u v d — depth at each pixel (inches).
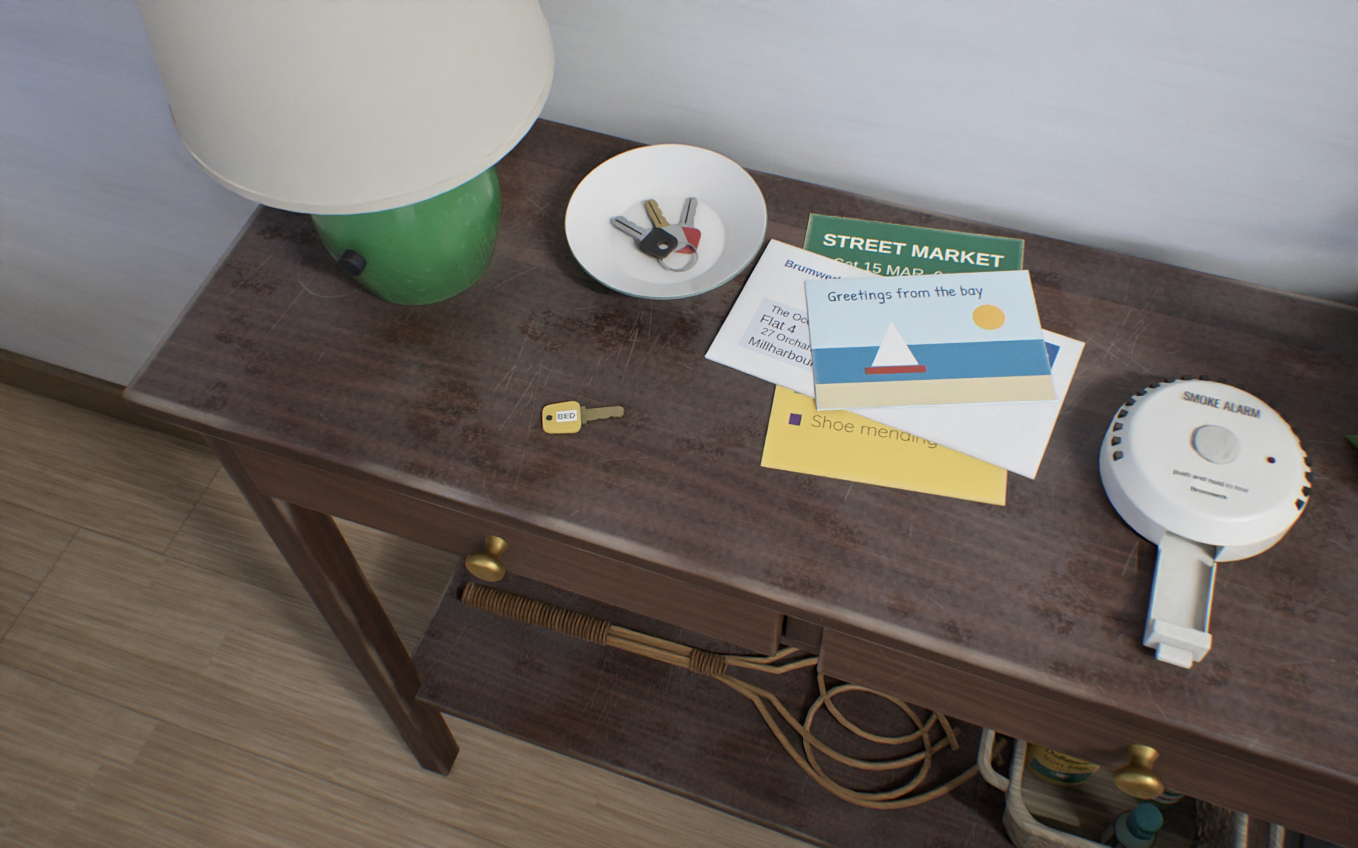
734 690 50.64
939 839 47.21
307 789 57.75
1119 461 28.28
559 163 35.63
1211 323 31.71
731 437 30.30
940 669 28.74
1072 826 47.15
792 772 48.74
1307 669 26.63
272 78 23.82
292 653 61.46
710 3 32.22
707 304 32.62
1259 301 32.04
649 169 34.34
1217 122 29.90
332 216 30.09
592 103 36.70
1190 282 32.46
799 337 31.76
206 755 58.81
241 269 33.78
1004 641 27.17
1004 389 30.60
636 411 30.81
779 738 49.18
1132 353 31.28
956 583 27.96
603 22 34.02
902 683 30.14
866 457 29.79
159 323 59.00
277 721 59.59
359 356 32.04
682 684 50.85
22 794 58.12
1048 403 30.39
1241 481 27.49
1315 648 26.89
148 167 48.19
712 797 48.32
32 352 67.26
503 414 30.90
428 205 29.77
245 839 56.61
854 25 31.21
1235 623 27.25
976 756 48.88
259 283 33.49
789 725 49.77
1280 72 28.29
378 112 24.63
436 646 52.15
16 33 44.09
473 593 52.48
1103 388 30.73
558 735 49.87
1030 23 29.45
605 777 57.52
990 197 34.25
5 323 65.33
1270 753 25.72
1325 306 31.88
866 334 31.68
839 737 49.45
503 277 33.35
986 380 30.77
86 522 65.96
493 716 50.40
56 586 63.96
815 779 48.32
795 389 30.87
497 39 25.57
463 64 25.03
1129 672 26.71
